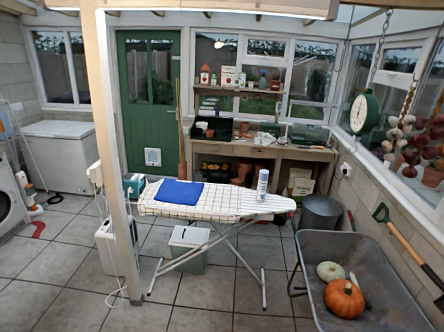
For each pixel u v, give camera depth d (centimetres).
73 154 269.4
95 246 223.7
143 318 164.3
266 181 148.5
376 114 93.4
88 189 289.3
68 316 159.6
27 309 162.1
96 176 118.2
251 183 284.1
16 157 270.3
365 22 213.3
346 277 167.1
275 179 270.5
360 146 221.0
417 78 146.5
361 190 202.0
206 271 208.5
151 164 347.3
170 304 176.7
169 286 191.5
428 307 118.4
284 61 273.1
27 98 290.5
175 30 270.1
